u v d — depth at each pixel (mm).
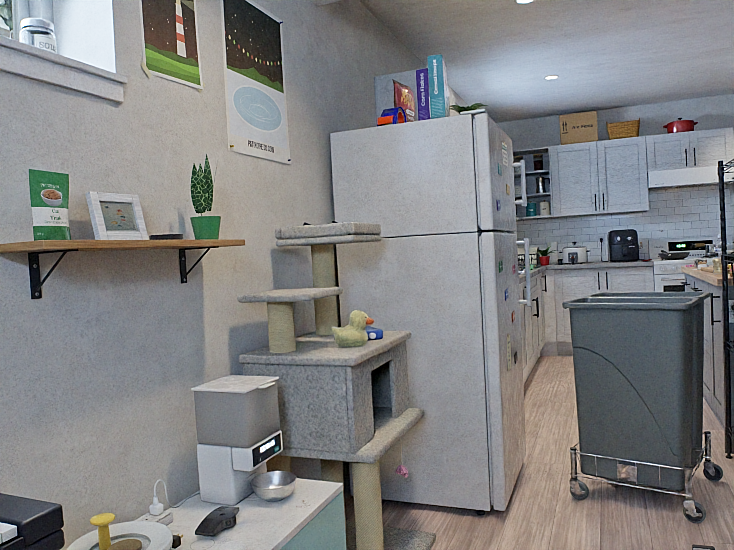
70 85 1372
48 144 1325
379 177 2543
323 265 2269
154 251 1635
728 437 2911
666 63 4529
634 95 5522
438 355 2485
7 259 1222
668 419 2313
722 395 3021
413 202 2492
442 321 2471
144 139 1613
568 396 4314
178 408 1700
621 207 5750
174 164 1725
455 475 2484
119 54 1535
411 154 2484
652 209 5935
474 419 2441
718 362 3151
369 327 2169
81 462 1375
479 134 2372
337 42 2850
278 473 1721
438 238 2459
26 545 774
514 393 2738
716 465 2638
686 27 3747
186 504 1644
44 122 1317
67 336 1355
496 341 2391
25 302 1257
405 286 2525
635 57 4347
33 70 1279
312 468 2445
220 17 1962
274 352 1924
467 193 2403
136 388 1551
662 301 2515
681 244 5769
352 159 2586
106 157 1485
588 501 2544
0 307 1203
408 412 2219
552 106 5828
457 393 2462
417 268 2500
